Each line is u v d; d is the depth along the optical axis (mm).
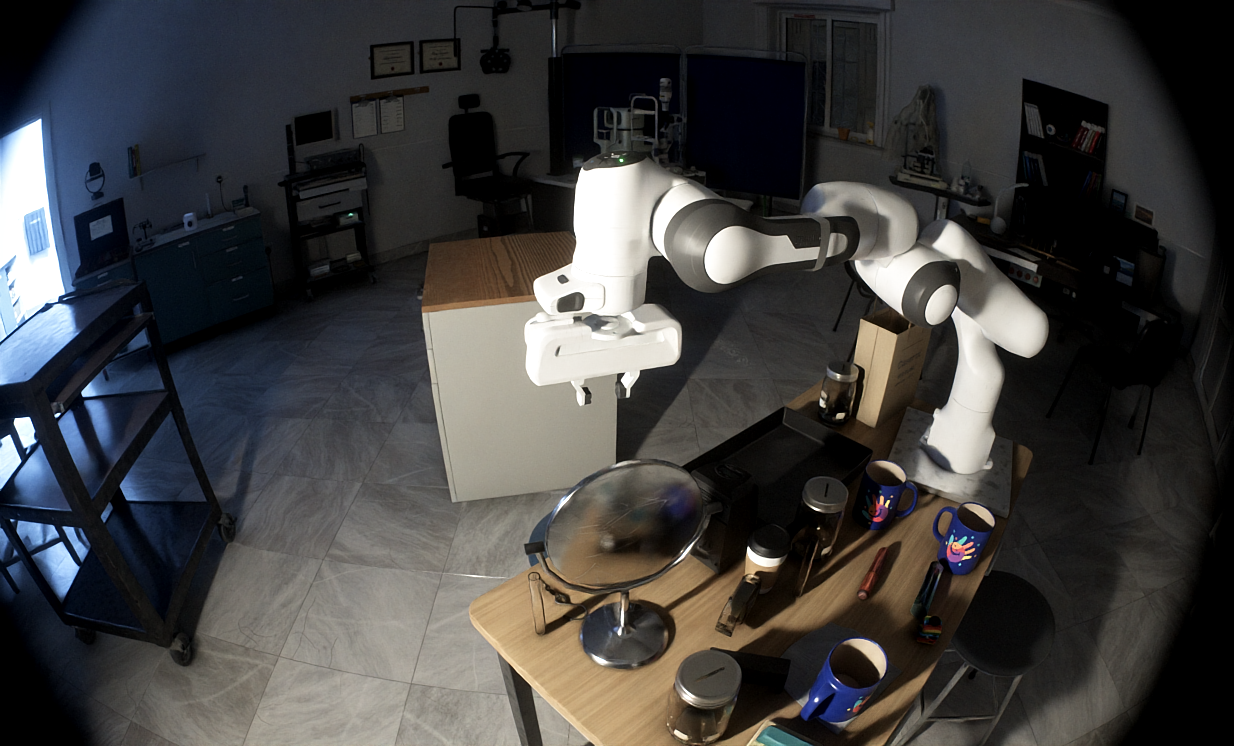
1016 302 848
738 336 3470
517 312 1889
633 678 721
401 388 2949
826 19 5378
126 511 1677
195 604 1578
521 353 1958
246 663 1411
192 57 3037
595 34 5460
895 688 656
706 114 5104
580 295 671
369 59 4077
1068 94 3447
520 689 914
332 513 2085
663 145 4042
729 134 5105
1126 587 1438
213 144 3472
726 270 595
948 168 4889
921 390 2876
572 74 5141
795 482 1082
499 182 4704
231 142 3573
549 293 673
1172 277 3221
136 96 2835
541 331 708
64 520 989
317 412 2734
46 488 1054
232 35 3188
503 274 2060
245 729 1196
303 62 3707
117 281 1382
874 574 833
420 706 1380
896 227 712
